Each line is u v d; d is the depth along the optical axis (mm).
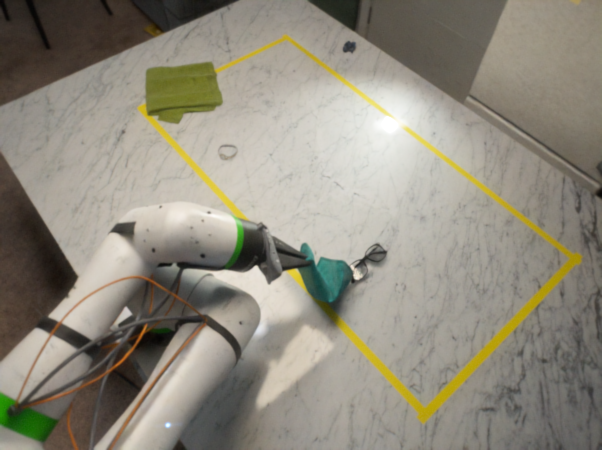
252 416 966
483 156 1376
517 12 1303
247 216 1251
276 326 1077
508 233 1223
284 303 1110
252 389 997
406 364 1028
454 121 1458
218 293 842
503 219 1248
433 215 1255
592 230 1229
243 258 778
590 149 1351
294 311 1098
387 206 1271
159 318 716
